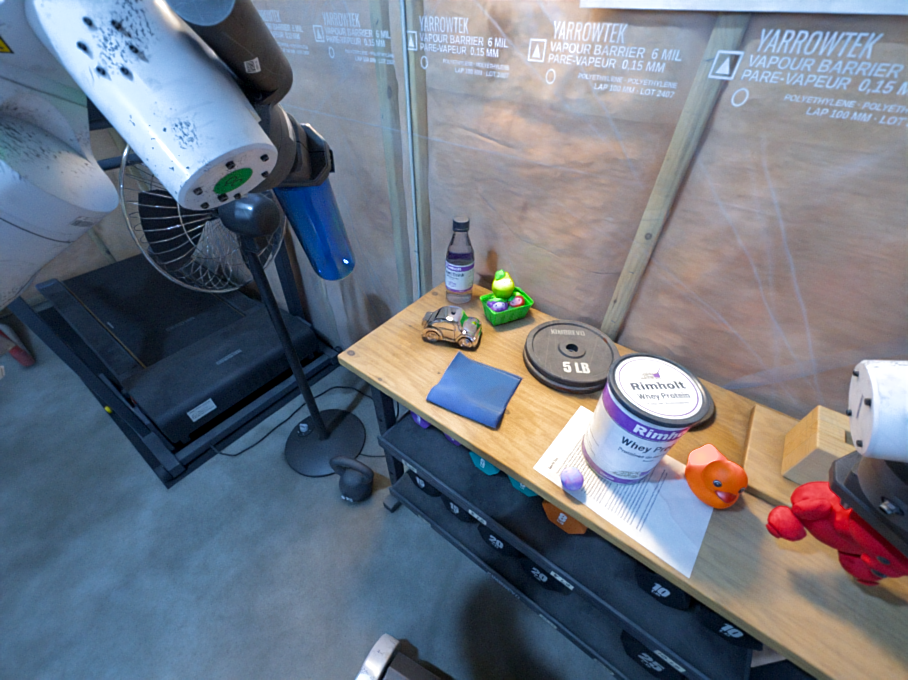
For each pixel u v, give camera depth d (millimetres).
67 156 225
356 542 1263
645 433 501
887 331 585
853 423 262
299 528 1294
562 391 745
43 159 208
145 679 1001
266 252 1038
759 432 662
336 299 1648
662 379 527
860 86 468
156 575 1182
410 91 864
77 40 172
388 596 1150
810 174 549
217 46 195
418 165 968
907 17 431
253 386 1575
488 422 678
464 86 791
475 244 1016
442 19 737
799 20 478
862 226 547
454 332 824
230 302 1960
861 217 542
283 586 1165
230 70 246
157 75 179
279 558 1223
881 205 524
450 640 1072
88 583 1163
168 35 183
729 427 691
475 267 1058
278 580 1177
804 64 486
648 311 817
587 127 691
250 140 201
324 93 1027
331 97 1020
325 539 1269
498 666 1032
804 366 686
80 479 1414
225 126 193
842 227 560
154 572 1188
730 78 534
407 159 995
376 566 1210
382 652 908
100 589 1152
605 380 739
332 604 1132
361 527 1299
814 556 530
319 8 884
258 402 1623
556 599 1004
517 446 655
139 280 2113
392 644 940
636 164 671
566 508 585
